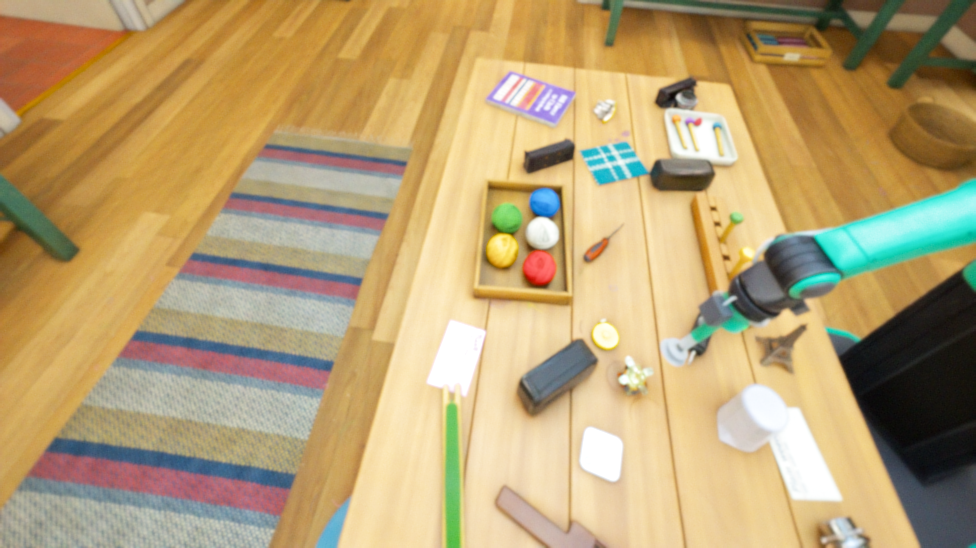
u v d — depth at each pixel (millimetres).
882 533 737
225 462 1386
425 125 2476
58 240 1793
